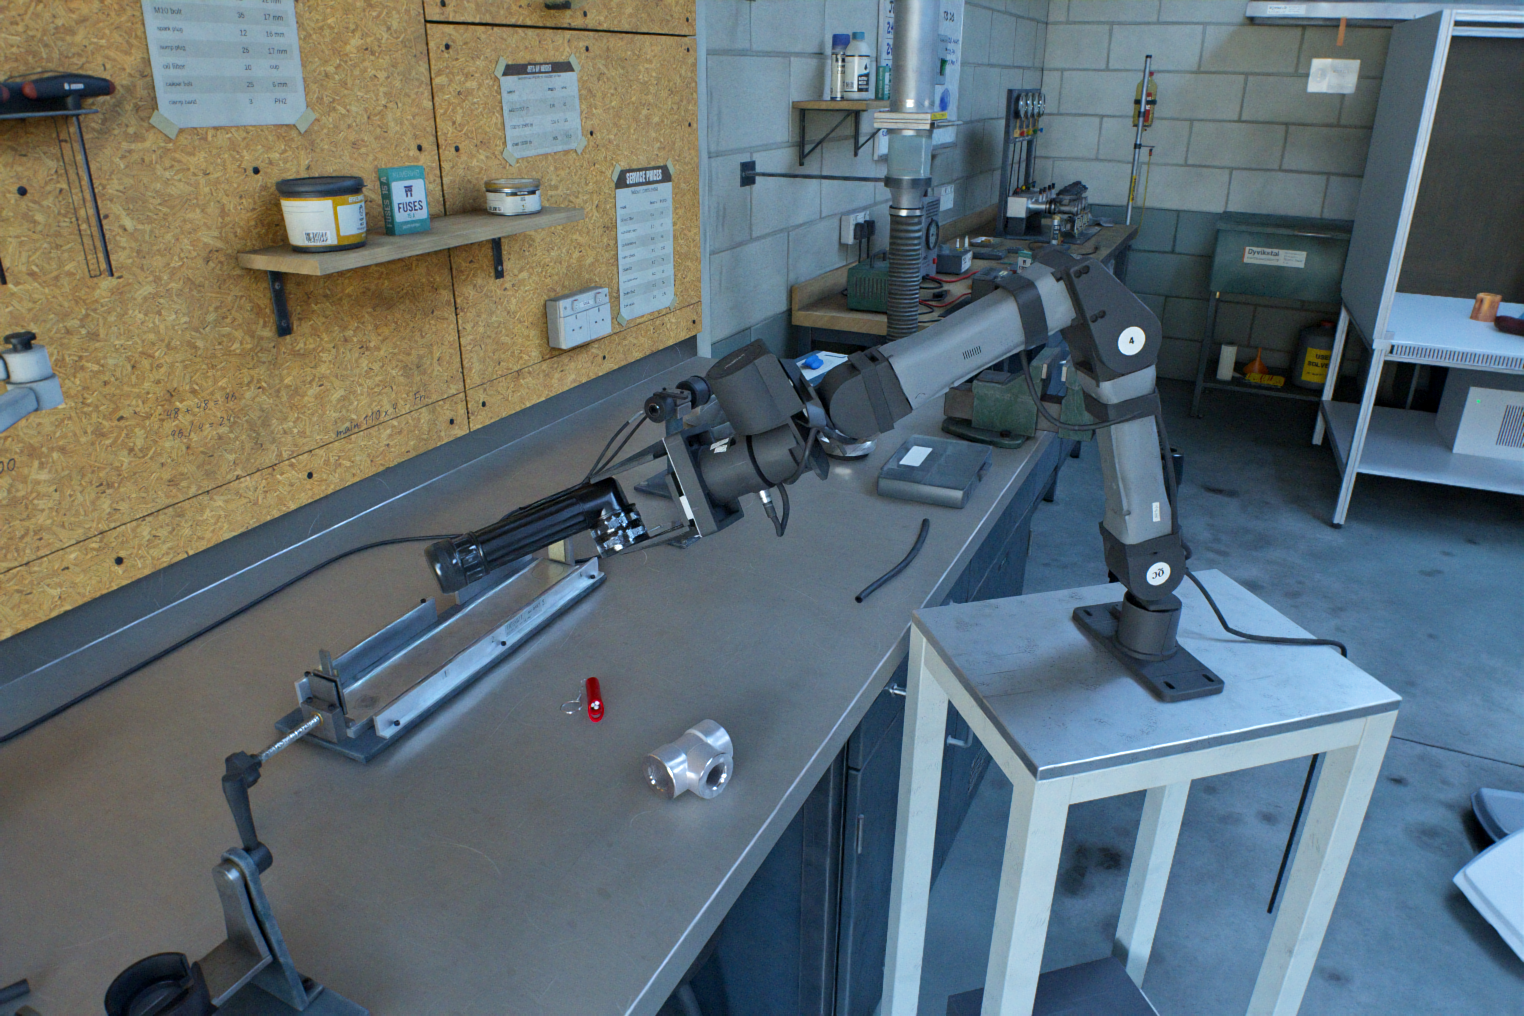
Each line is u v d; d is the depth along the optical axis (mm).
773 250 2681
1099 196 5251
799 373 918
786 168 2662
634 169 1970
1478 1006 1714
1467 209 3884
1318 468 4184
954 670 1077
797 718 1039
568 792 930
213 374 1232
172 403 1189
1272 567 3330
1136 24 4879
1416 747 2417
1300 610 3059
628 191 1965
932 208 3153
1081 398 1738
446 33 1469
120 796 914
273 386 1316
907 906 1324
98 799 909
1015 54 4597
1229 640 1115
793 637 1189
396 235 1349
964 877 2039
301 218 1201
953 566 1372
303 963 742
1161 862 1424
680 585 1309
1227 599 1203
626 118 1916
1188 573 1136
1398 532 3588
